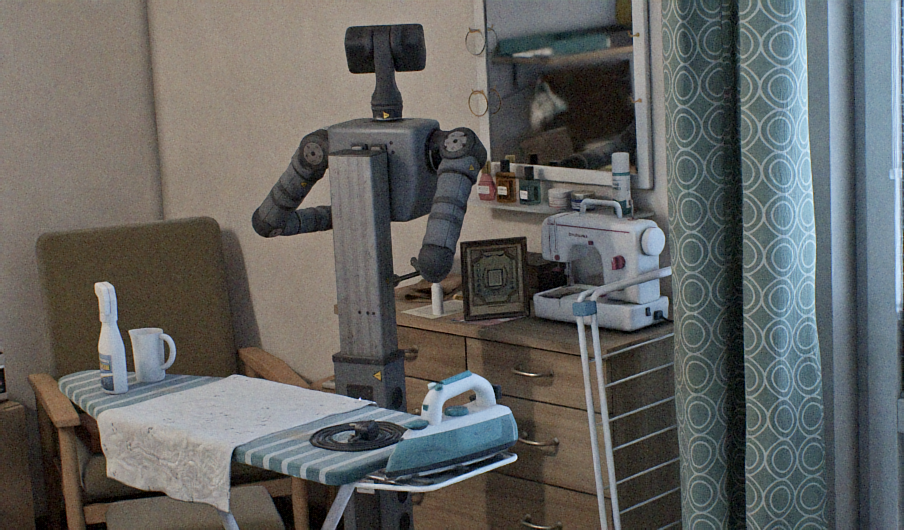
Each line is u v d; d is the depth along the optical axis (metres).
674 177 4.291
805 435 4.351
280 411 3.910
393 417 3.833
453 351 4.844
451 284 5.198
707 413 4.363
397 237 5.577
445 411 3.570
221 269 5.935
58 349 5.770
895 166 4.524
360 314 4.490
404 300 5.106
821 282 4.621
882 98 4.512
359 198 4.431
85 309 5.792
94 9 6.027
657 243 4.595
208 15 5.972
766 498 4.336
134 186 6.201
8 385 5.935
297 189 4.715
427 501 5.003
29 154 5.909
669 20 4.254
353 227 4.453
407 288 5.250
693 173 4.277
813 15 4.508
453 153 4.458
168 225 5.902
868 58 4.519
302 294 5.901
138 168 6.205
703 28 4.272
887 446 4.669
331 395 3.992
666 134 4.338
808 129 4.571
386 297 4.489
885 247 4.577
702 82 4.273
